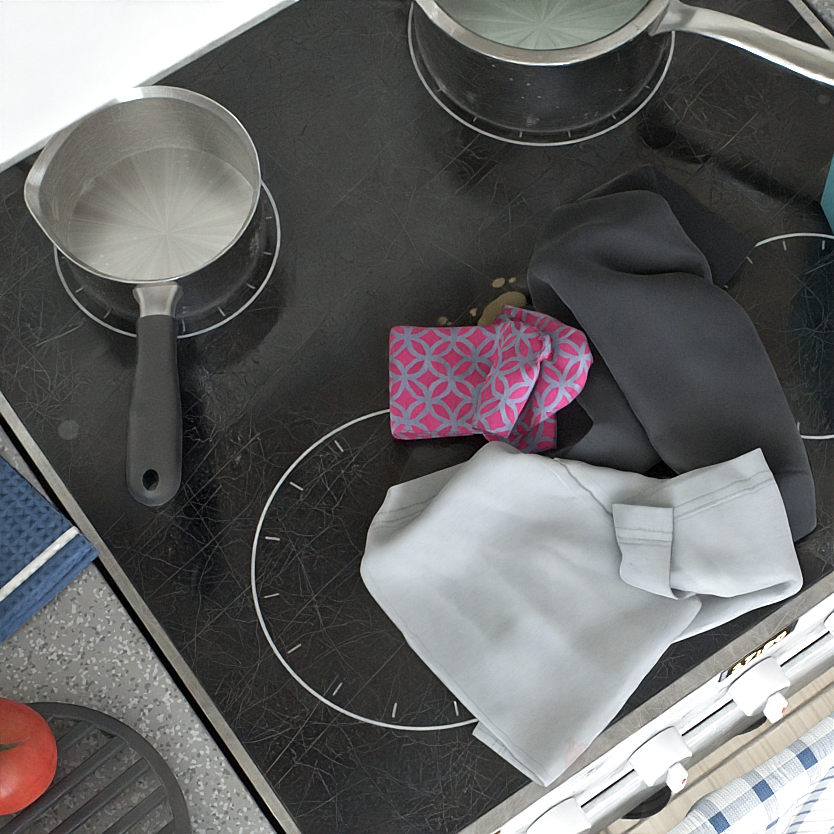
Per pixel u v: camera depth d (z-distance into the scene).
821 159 1.364
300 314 1.314
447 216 1.341
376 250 1.331
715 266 1.332
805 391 1.307
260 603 1.249
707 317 1.287
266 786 1.211
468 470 1.244
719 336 1.285
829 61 1.284
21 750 1.146
